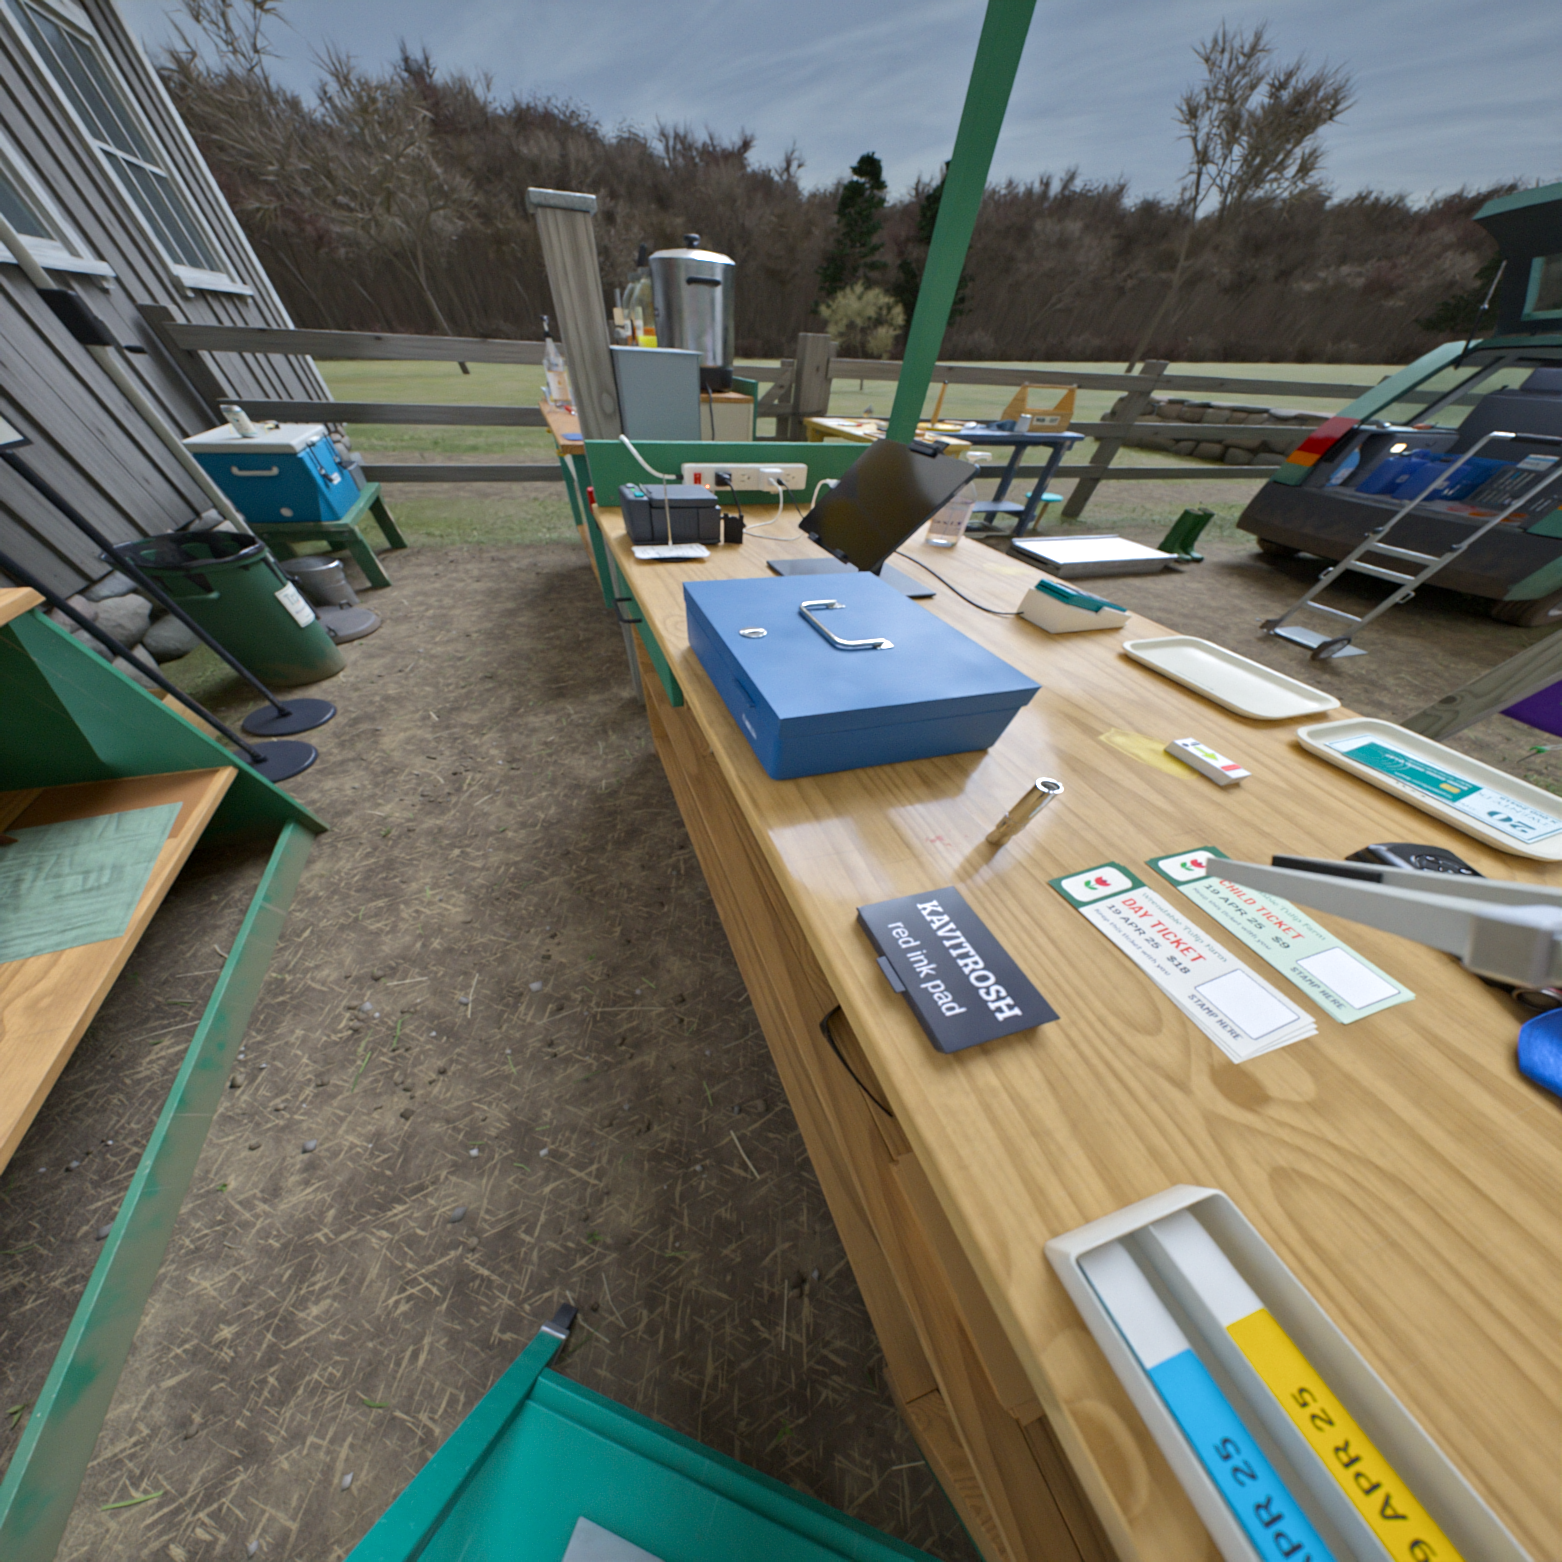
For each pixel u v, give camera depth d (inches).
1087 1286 7.00
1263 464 285.42
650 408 42.59
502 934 46.15
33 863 35.54
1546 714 54.14
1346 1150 9.04
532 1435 20.69
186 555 66.85
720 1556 18.82
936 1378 17.06
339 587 93.68
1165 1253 7.38
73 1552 22.40
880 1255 27.84
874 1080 23.62
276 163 827.44
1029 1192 8.38
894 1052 9.96
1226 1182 8.60
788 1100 37.05
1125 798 16.10
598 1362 27.21
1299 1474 6.27
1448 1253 8.03
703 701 19.30
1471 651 105.24
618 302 85.22
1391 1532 5.90
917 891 12.95
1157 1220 7.96
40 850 36.39
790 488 41.76
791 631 17.23
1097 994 11.06
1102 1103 9.44
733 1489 20.22
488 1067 37.81
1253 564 145.78
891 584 28.99
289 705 70.47
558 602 103.14
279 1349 27.06
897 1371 24.70
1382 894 5.52
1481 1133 9.34
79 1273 28.84
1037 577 32.04
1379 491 120.29
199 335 93.65
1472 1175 8.84
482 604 100.72
